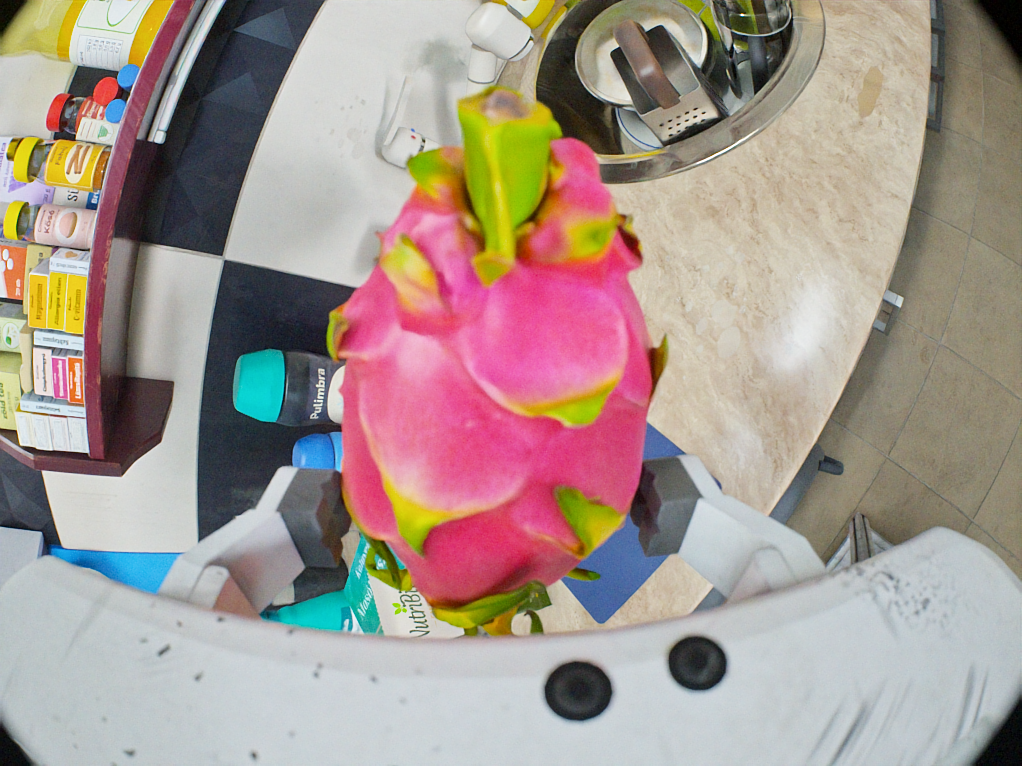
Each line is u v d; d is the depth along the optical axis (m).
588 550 0.069
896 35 0.158
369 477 0.074
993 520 0.477
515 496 0.064
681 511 0.079
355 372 0.073
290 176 0.470
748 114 0.280
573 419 0.052
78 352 0.261
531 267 0.058
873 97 0.193
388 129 0.449
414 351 0.062
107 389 0.310
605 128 0.571
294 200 0.491
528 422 0.061
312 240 0.535
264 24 0.337
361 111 0.479
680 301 0.333
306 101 0.428
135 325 0.421
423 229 0.059
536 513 0.066
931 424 0.665
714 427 0.302
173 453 0.532
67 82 0.207
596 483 0.069
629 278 0.372
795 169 0.256
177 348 0.476
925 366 0.689
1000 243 0.487
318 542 0.079
